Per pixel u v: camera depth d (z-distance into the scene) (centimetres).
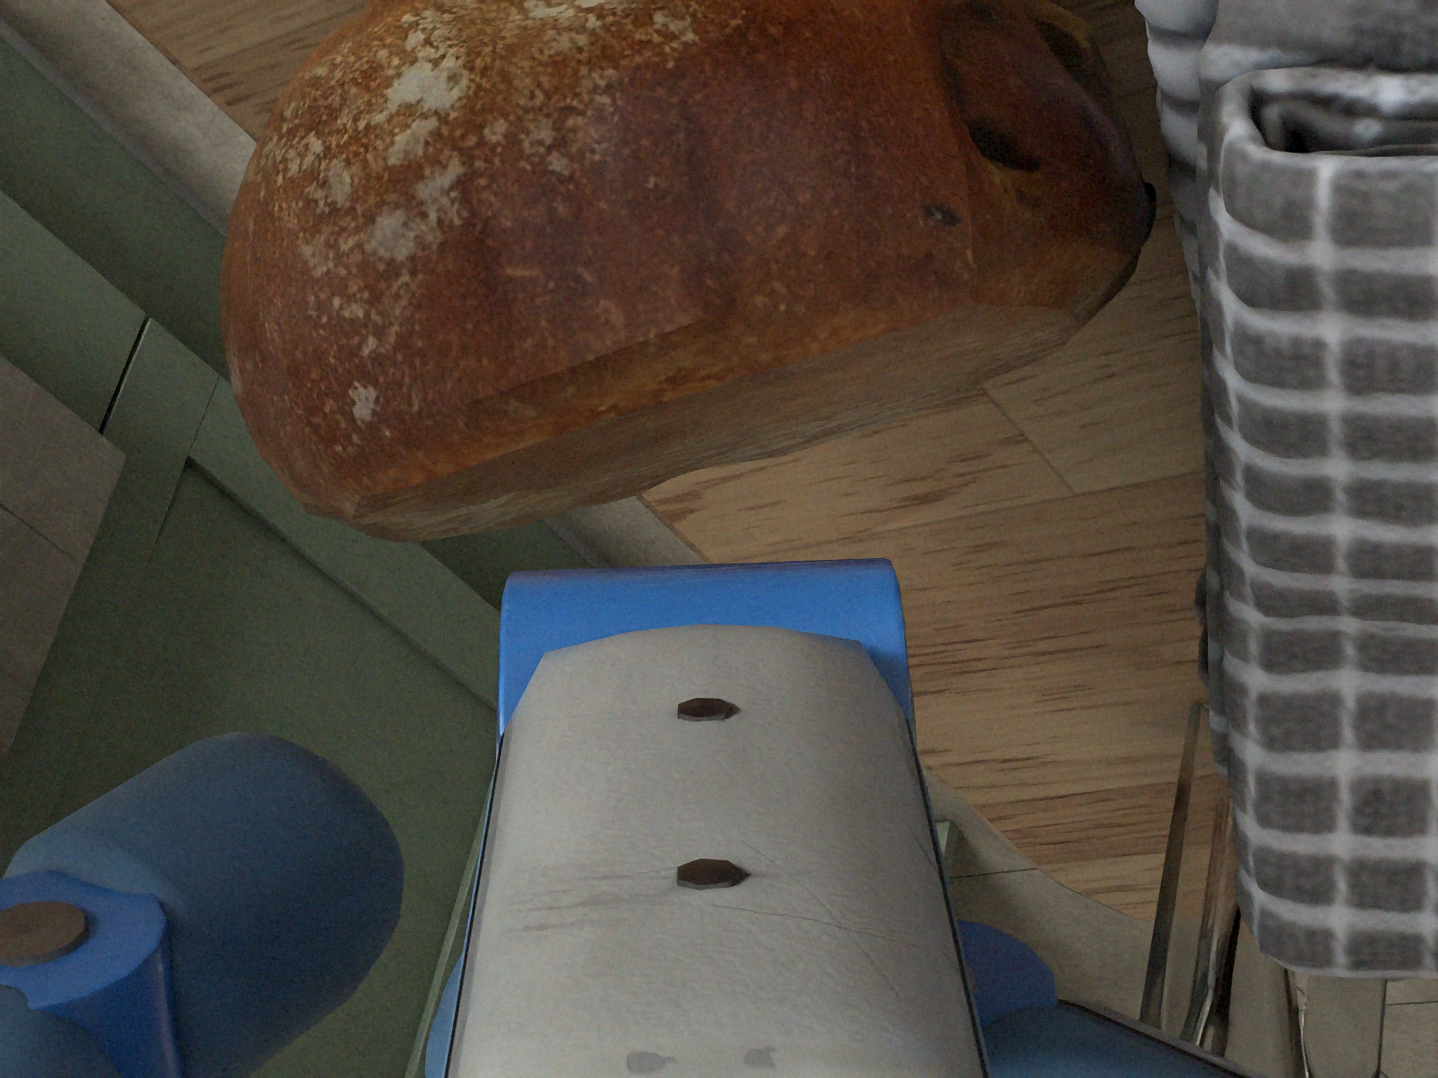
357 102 27.4
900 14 27.0
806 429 32.5
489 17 27.3
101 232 187.8
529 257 26.2
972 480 41.1
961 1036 8.5
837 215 26.3
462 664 201.7
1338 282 26.1
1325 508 29.3
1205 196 28.0
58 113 186.3
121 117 189.7
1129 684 45.1
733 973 8.4
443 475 27.2
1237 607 31.9
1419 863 33.2
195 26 36.0
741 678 10.8
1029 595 43.5
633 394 26.5
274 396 27.9
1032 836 50.5
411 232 26.4
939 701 47.0
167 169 193.5
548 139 26.2
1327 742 32.7
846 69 26.5
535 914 9.0
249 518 187.5
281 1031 17.5
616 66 26.3
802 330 26.5
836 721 10.5
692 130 26.3
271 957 17.2
